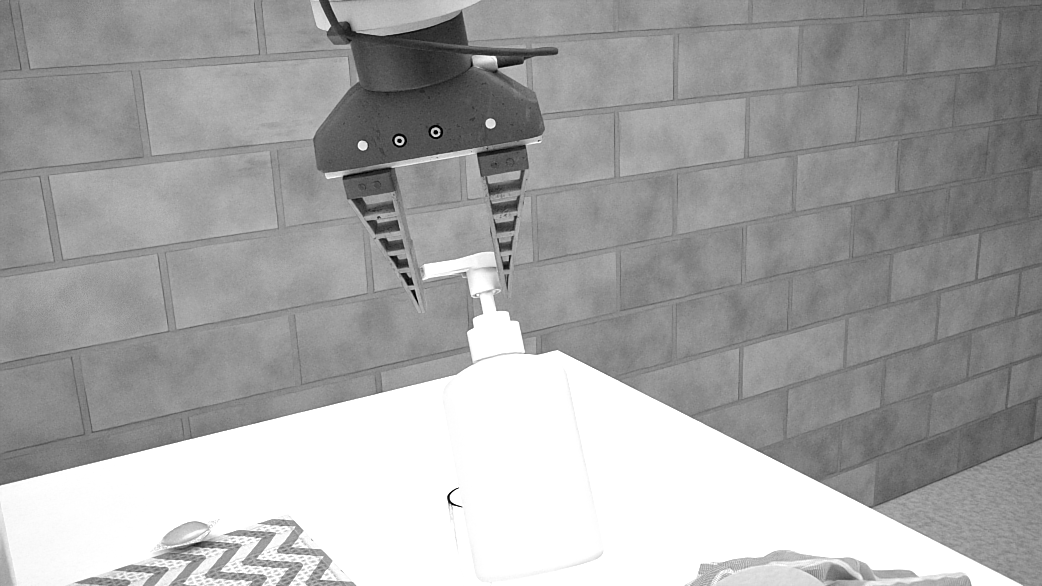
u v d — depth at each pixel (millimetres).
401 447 1319
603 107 1862
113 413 1527
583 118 1845
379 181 574
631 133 1909
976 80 2395
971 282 2564
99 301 1480
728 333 2160
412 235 1719
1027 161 2571
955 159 2421
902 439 2564
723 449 1277
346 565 1047
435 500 1176
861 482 2516
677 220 2015
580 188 1877
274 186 1577
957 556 1020
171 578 1031
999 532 2430
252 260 1585
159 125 1468
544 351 1919
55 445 1494
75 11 1379
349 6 500
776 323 2230
